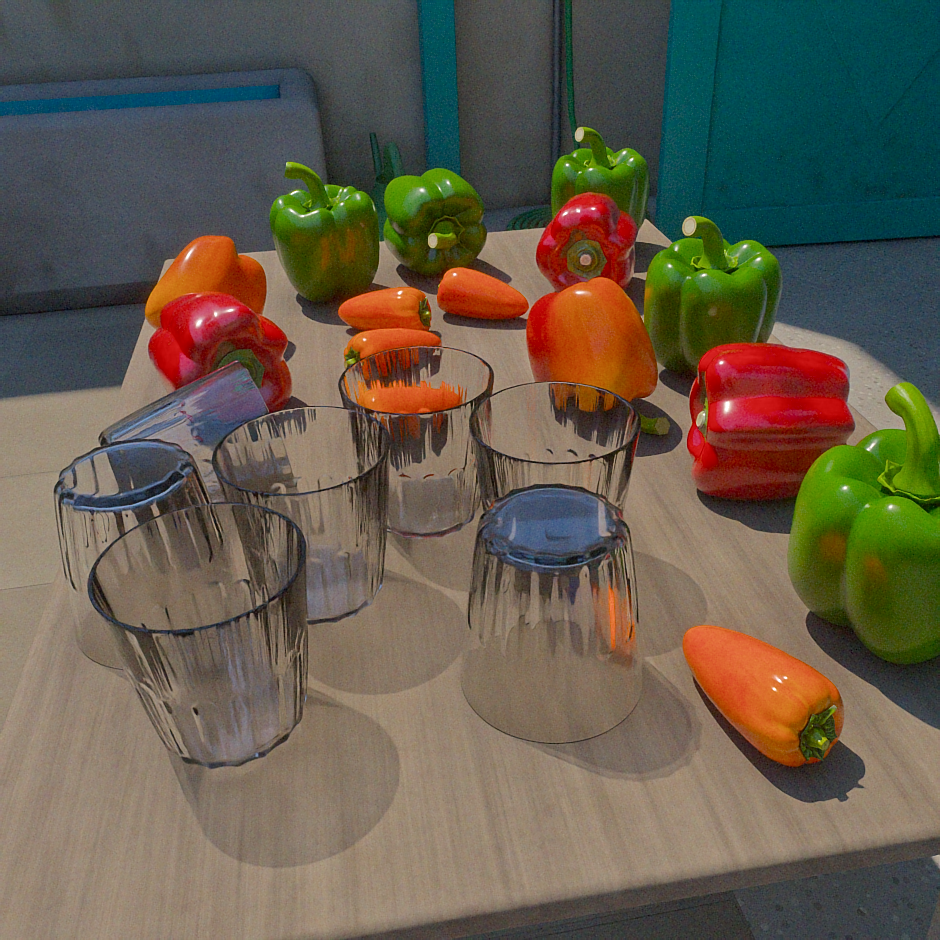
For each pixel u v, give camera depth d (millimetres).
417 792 372
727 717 382
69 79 2277
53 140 1898
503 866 342
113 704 418
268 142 1972
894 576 377
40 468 1500
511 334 749
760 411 500
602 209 757
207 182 1991
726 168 2168
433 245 805
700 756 382
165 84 2253
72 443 1566
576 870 340
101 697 422
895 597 381
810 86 2088
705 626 411
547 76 2469
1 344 1929
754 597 465
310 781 378
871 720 395
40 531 1349
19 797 377
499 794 369
